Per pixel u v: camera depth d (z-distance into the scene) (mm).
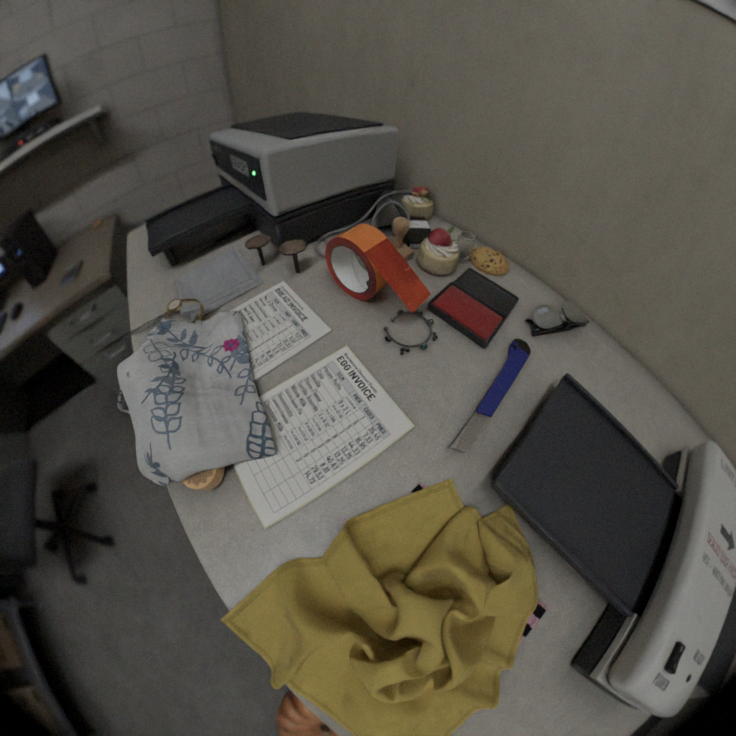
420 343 356
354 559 180
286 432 281
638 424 267
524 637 133
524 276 466
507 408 301
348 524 216
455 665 104
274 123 473
